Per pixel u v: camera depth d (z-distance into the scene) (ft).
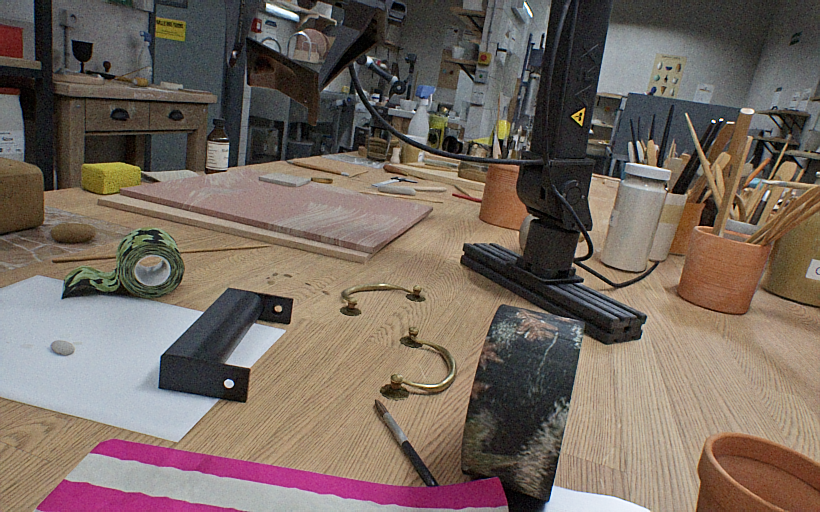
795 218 2.342
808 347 2.259
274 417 1.233
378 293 2.078
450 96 28.294
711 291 2.520
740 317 2.510
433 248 2.818
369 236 2.585
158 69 12.998
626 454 1.310
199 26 12.565
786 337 2.338
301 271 2.177
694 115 17.569
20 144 6.771
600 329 1.965
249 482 1.021
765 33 23.751
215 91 12.841
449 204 4.069
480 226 3.505
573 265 2.934
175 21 12.649
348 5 1.439
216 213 2.596
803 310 2.795
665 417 1.511
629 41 25.362
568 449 1.292
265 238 2.465
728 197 2.552
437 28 27.795
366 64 16.633
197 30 12.595
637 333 2.017
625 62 25.588
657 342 2.045
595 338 1.981
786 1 22.081
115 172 2.815
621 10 25.202
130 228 2.347
